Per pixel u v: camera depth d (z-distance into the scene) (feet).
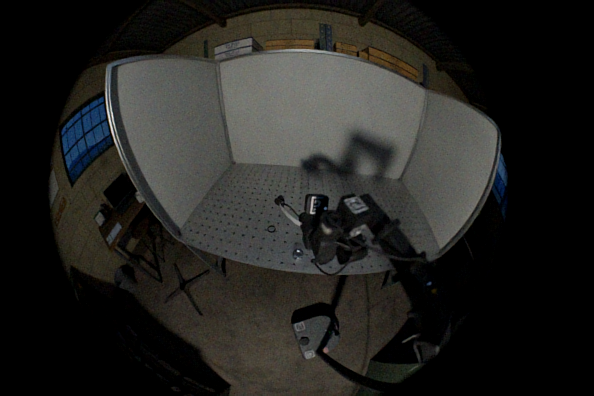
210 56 2.893
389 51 1.760
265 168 3.588
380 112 2.237
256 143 3.398
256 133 3.217
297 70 2.112
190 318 2.167
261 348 1.784
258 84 2.425
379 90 1.925
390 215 2.143
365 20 1.078
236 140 3.424
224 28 2.122
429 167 1.875
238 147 3.554
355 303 2.588
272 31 2.282
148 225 3.027
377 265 1.446
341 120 2.628
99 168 1.634
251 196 2.723
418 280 0.276
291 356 1.570
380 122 2.383
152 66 0.768
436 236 1.429
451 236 0.968
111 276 1.440
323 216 0.668
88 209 1.117
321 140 3.042
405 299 2.070
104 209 1.800
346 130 2.745
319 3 1.090
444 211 1.320
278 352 1.690
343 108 2.443
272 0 1.147
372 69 1.668
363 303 2.521
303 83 2.280
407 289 0.318
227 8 1.267
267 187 2.944
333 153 3.187
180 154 1.918
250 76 2.314
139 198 2.468
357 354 1.198
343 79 2.030
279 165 3.700
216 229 2.100
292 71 2.143
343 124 2.674
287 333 2.163
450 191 1.183
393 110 2.086
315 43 2.406
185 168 2.092
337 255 0.736
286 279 3.450
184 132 1.905
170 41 1.914
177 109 1.600
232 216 2.340
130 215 2.148
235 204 2.547
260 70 2.205
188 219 2.218
